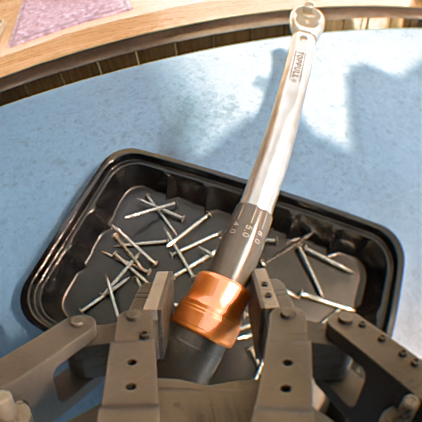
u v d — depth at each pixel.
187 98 0.328
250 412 0.056
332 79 0.286
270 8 0.387
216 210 0.249
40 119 0.378
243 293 0.118
